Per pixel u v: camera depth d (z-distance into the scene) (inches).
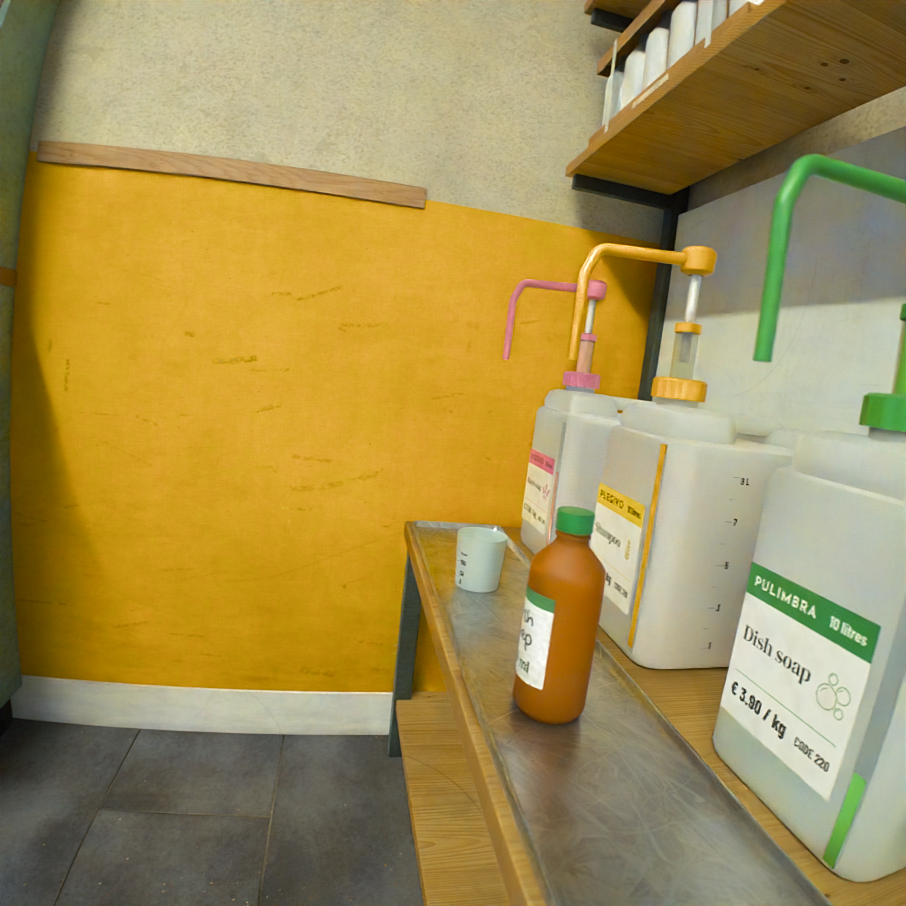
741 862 13.55
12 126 32.59
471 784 35.46
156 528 41.47
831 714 13.95
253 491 42.57
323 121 39.48
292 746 44.40
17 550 39.46
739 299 34.90
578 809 15.28
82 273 37.67
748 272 34.16
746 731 16.95
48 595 40.43
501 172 42.68
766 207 32.72
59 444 39.08
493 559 30.22
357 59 39.22
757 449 23.69
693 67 25.04
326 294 41.47
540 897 12.36
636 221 45.49
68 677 41.64
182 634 43.07
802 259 29.65
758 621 17.05
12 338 37.03
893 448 13.79
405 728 40.56
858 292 25.83
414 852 35.39
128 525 41.00
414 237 42.13
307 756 43.48
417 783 34.96
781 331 31.04
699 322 39.04
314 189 39.88
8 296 35.85
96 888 27.95
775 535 16.76
